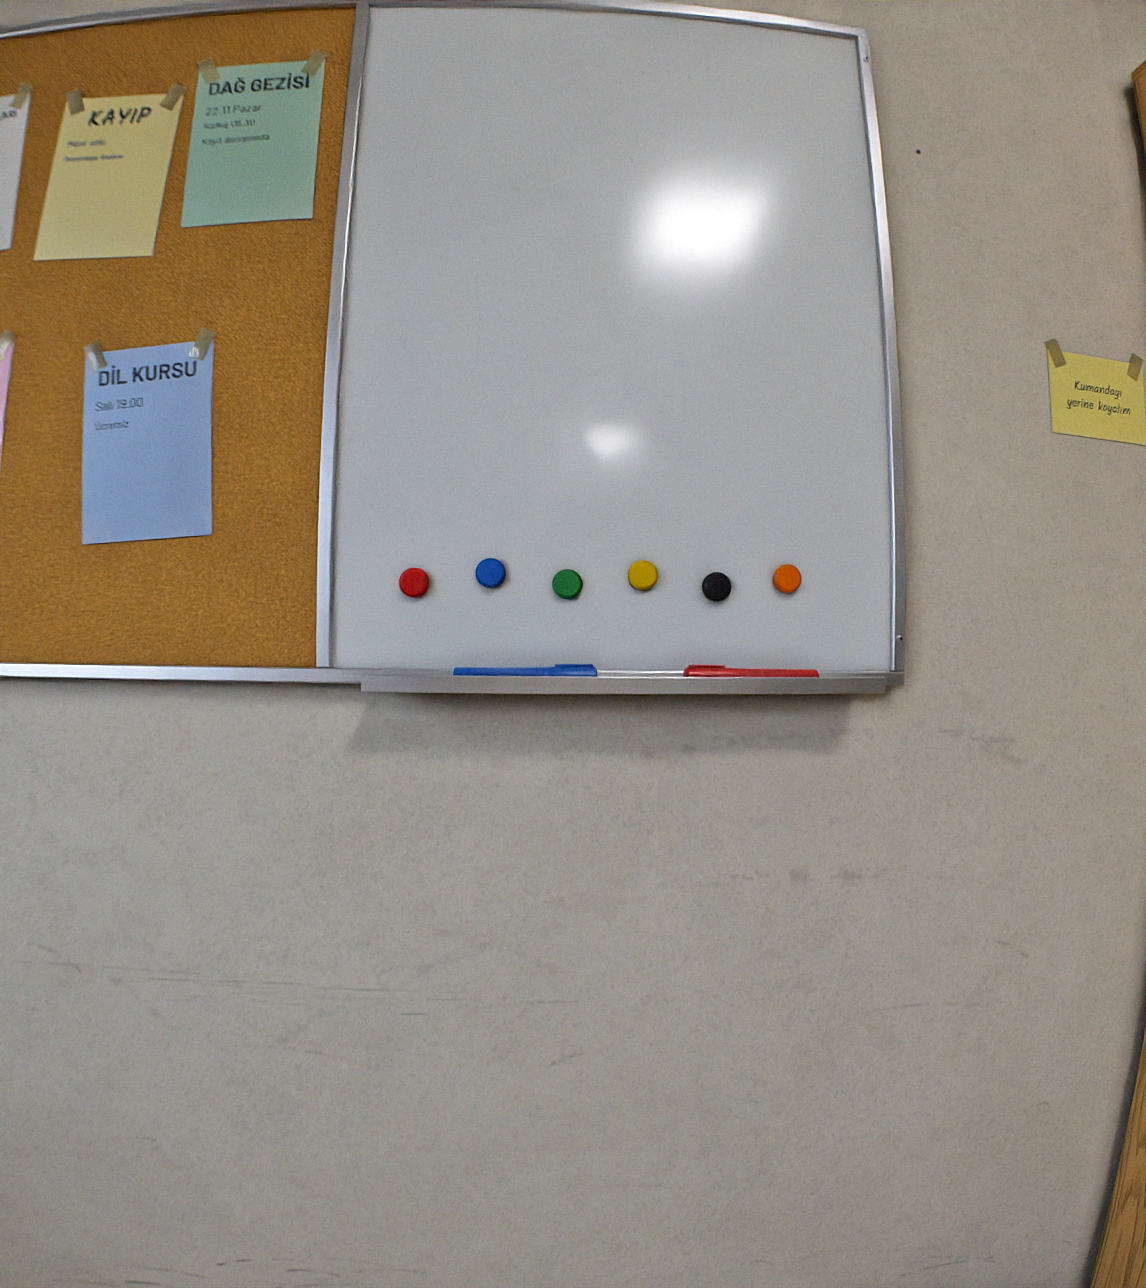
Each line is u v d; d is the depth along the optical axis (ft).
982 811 2.103
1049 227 2.091
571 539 1.979
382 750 2.007
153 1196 1.988
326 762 2.000
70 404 1.899
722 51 1.979
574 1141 2.054
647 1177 2.068
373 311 1.941
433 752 2.015
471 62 1.941
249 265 1.920
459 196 1.947
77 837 1.964
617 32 1.962
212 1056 1.993
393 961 2.018
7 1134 1.960
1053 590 2.105
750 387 1.998
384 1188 2.026
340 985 2.011
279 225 1.922
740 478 2.000
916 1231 2.124
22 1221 1.964
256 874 1.994
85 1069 1.972
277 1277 2.013
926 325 2.071
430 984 2.024
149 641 1.923
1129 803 2.134
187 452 1.916
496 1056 2.037
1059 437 2.100
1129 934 2.144
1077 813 2.123
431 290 1.948
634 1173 2.066
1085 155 2.096
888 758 2.083
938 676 2.088
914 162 2.063
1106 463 2.111
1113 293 2.106
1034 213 2.087
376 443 1.948
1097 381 2.101
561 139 1.959
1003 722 2.102
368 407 1.945
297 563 1.942
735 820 2.061
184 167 1.902
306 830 2.000
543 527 1.975
